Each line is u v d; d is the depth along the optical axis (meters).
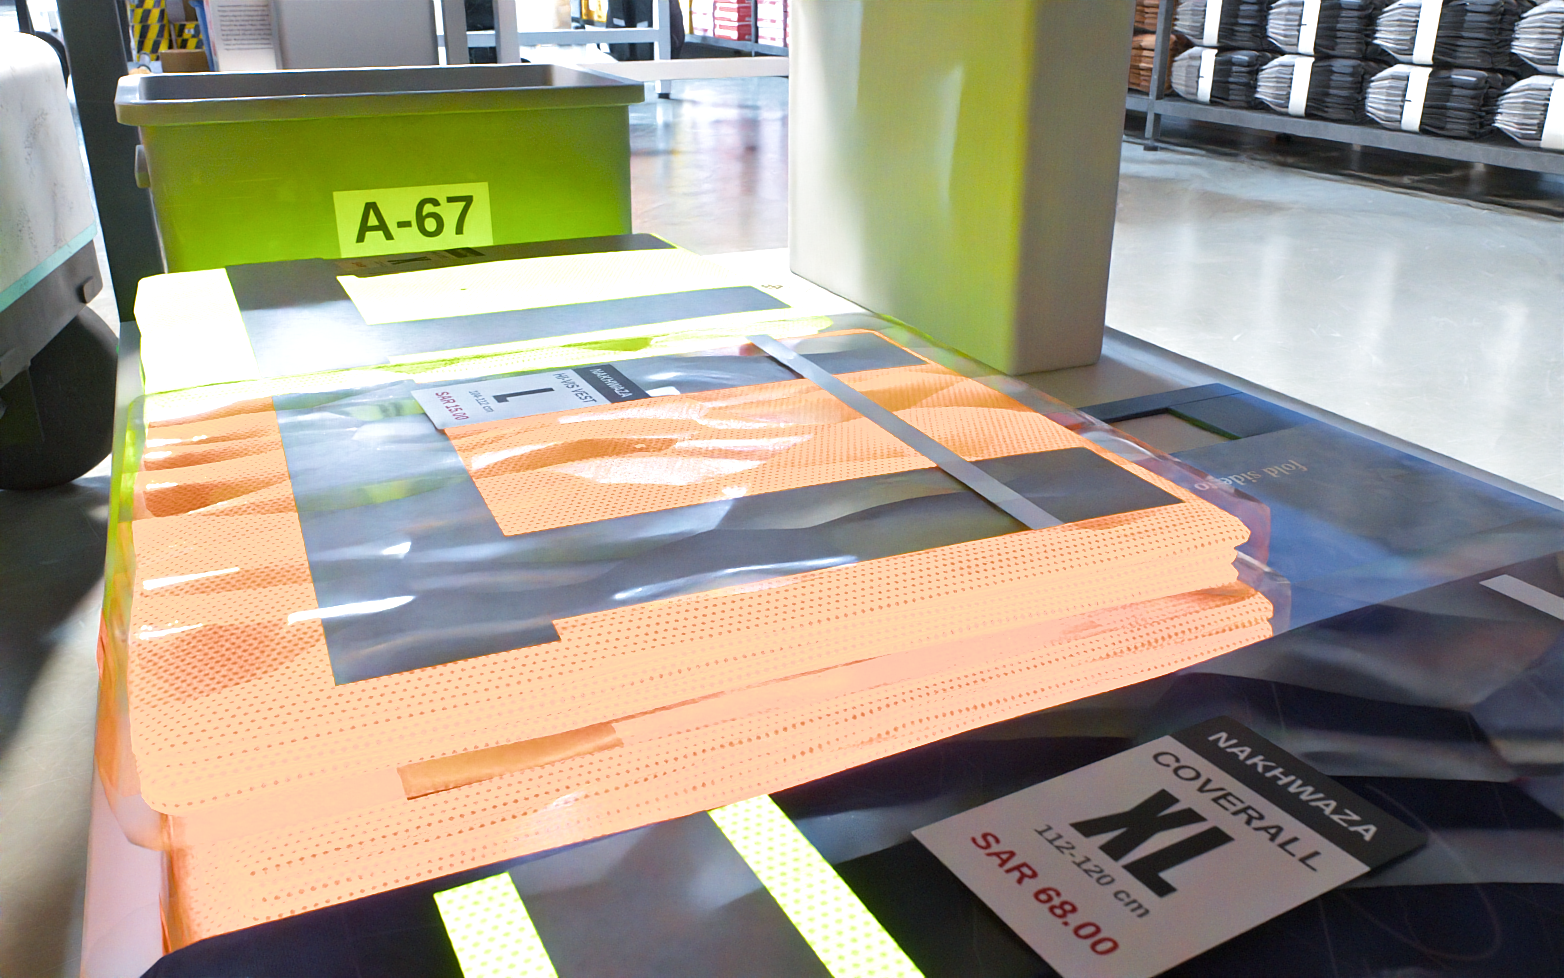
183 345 0.551
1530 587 0.304
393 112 0.733
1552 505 0.615
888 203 0.891
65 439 1.103
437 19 7.253
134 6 4.260
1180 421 0.726
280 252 0.744
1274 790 0.229
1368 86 2.593
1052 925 0.197
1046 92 0.741
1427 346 1.549
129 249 0.907
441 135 0.759
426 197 0.767
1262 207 2.415
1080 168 0.769
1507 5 2.295
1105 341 0.878
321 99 0.715
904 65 0.847
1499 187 2.630
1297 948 0.193
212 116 0.696
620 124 0.802
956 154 0.800
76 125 3.545
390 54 2.268
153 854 0.373
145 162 0.754
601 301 0.618
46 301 0.874
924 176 0.839
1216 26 2.898
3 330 0.790
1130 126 3.580
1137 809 0.224
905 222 0.877
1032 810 0.224
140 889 0.359
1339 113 2.637
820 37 0.949
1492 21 2.301
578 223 0.813
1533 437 1.254
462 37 2.242
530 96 0.762
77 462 1.112
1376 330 1.616
